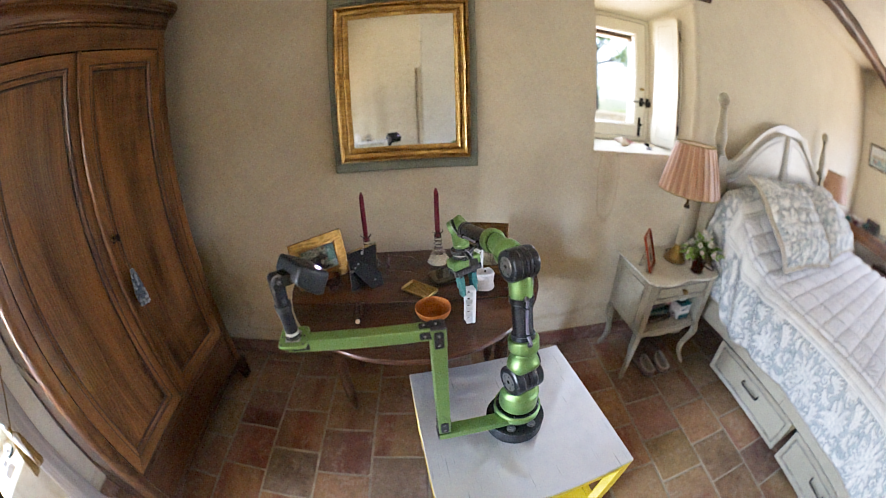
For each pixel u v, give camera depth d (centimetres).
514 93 136.5
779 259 119.2
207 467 102.4
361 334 60.4
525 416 79.8
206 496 87.4
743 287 122.8
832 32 101.4
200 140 131.4
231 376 147.0
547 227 164.0
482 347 99.6
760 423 98.6
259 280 165.8
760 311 107.1
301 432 135.3
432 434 85.6
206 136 131.1
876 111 108.7
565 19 122.5
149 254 98.3
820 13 91.6
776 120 142.5
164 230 109.2
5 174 22.5
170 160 110.7
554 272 175.3
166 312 105.8
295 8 112.3
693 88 138.7
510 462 75.6
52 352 38.3
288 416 143.4
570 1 118.7
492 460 76.6
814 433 53.1
